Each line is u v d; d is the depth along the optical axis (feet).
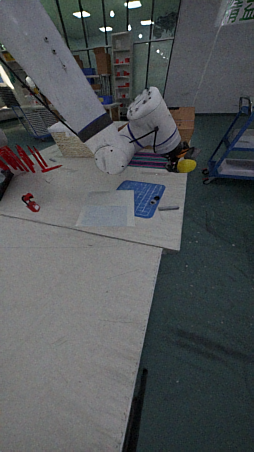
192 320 2.539
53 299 0.984
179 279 3.081
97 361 0.752
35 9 0.623
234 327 2.443
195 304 2.721
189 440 1.687
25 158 2.440
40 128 11.298
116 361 0.749
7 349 0.802
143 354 2.243
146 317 0.886
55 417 0.628
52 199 1.892
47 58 0.716
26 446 0.580
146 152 3.042
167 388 1.983
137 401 1.460
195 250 3.598
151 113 1.098
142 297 0.970
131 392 0.673
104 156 1.148
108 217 1.581
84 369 0.732
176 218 1.527
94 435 0.592
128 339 0.812
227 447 1.645
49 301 0.976
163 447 1.661
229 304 2.698
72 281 1.071
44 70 0.750
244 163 5.642
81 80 0.819
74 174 2.423
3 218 1.645
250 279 3.020
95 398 0.662
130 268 1.129
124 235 1.382
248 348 2.245
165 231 1.398
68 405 0.651
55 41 0.696
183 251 3.591
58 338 0.828
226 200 5.056
